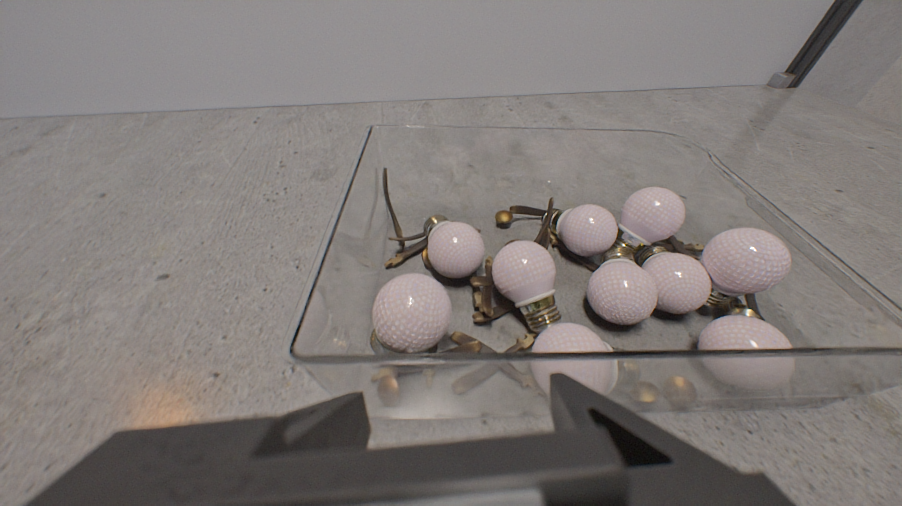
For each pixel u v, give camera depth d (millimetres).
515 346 232
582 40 579
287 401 206
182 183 375
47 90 465
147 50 458
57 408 199
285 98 540
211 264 287
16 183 363
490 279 266
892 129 571
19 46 427
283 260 294
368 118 524
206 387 211
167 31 449
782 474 187
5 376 211
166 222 325
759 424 207
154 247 300
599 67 621
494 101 599
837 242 341
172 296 261
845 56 853
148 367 219
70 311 248
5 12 403
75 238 304
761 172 443
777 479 186
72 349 226
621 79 649
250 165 408
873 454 197
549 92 634
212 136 460
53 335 233
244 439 53
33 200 342
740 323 206
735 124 561
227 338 236
